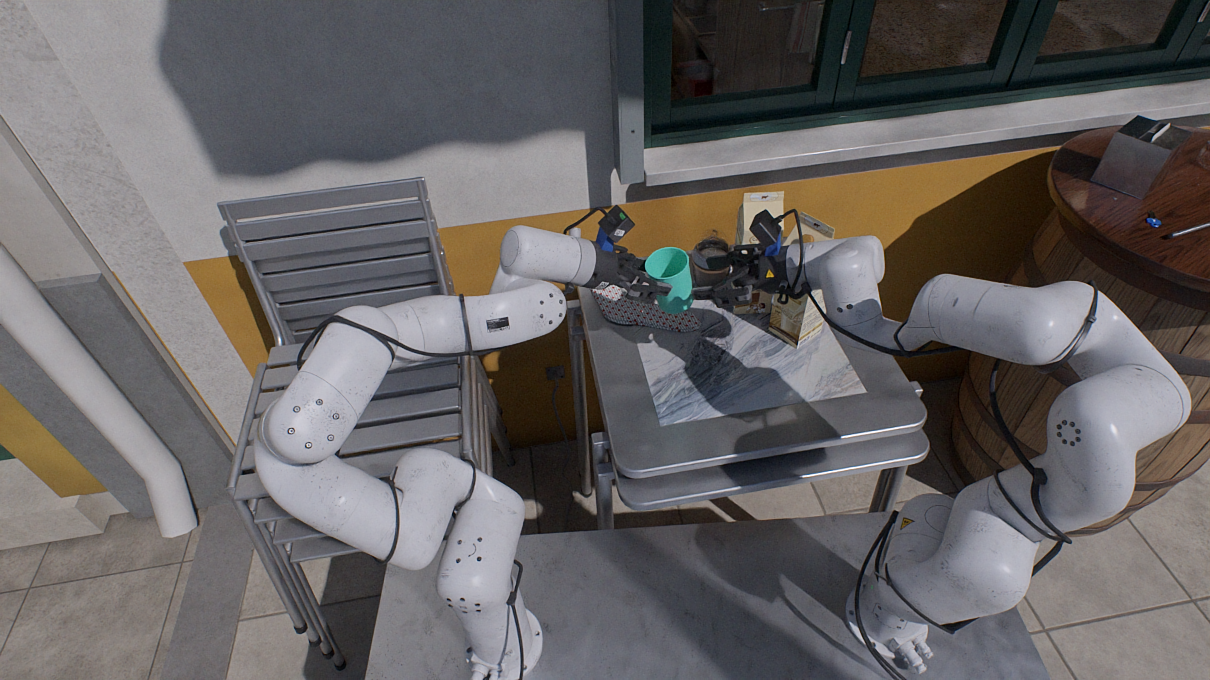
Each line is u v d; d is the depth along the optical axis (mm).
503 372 1897
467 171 1457
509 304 927
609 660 1095
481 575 883
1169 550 1822
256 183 1396
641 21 1221
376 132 1364
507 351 1844
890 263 1859
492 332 924
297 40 1223
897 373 1269
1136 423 670
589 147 1466
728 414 1216
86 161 1306
